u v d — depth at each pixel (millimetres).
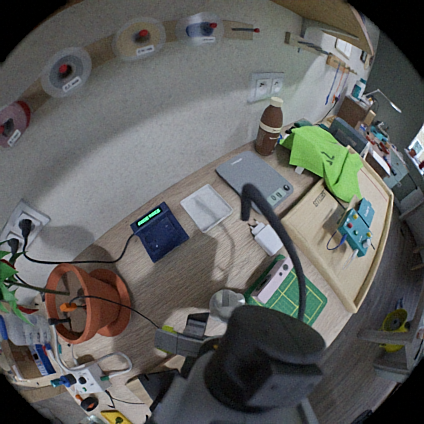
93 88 124
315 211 338
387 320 579
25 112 56
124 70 131
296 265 92
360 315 791
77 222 274
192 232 347
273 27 135
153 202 388
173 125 270
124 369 207
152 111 219
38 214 175
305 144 314
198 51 160
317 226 321
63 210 227
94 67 93
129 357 224
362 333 652
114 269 317
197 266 313
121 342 240
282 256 305
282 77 283
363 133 782
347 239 245
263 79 261
